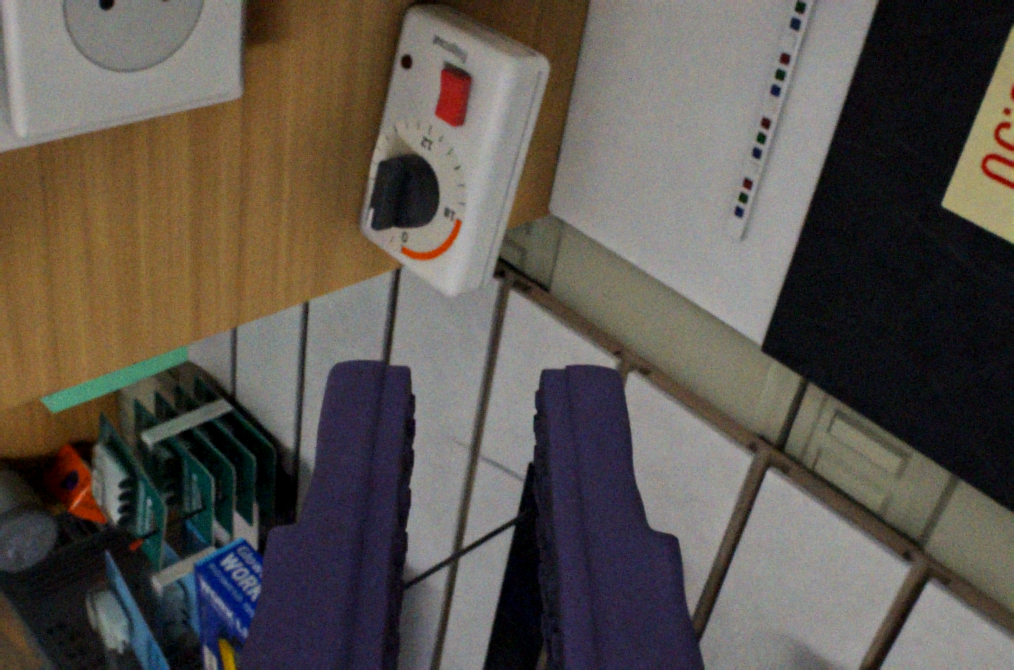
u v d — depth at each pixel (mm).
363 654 111
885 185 499
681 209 594
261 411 999
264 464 1002
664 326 645
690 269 602
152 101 379
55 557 1259
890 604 566
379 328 822
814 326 551
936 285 496
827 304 541
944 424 515
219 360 1028
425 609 901
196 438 987
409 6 508
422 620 910
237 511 1025
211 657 882
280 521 1033
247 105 471
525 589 787
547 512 136
